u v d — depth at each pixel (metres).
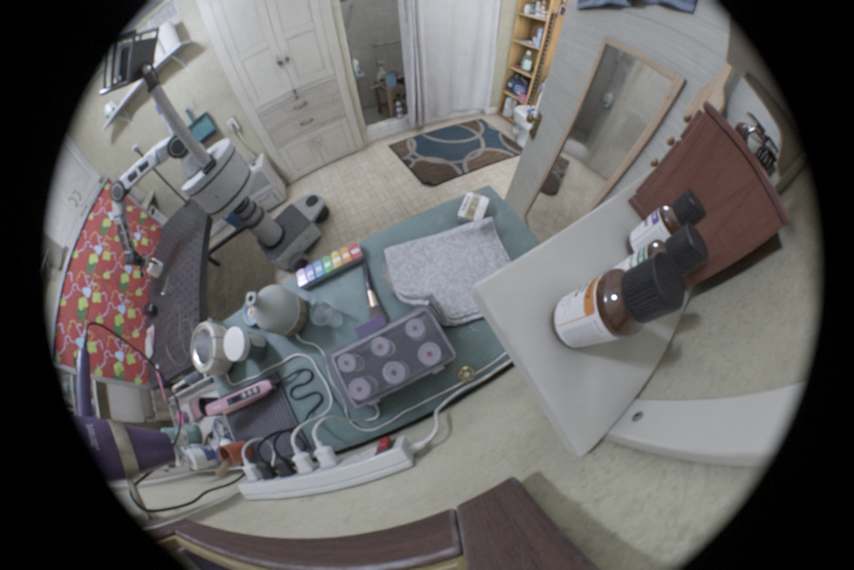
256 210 0.975
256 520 0.078
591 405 0.087
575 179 0.620
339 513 0.114
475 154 1.891
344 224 1.566
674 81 0.135
